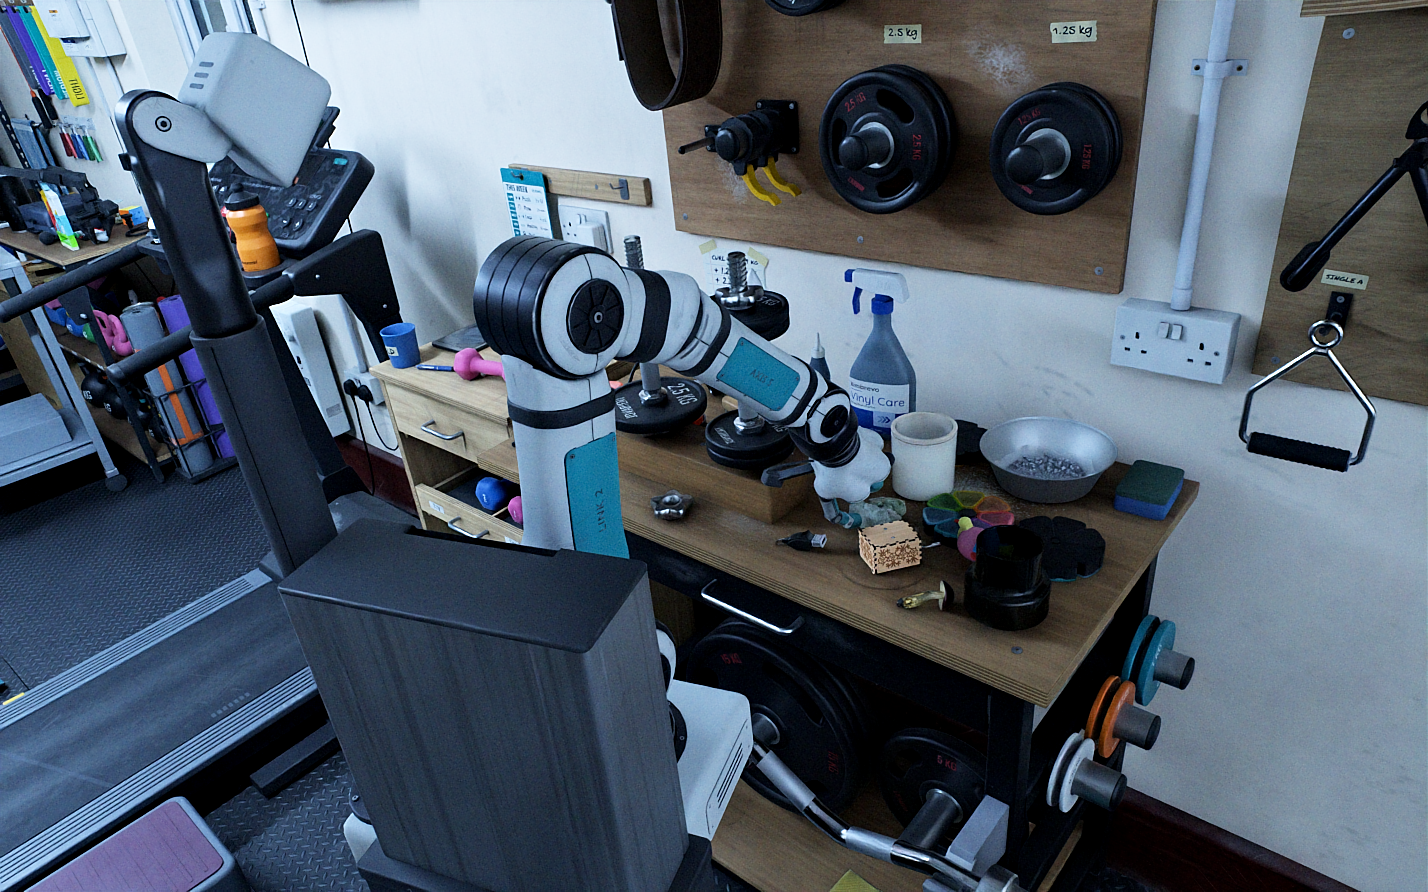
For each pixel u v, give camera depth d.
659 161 1.794
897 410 1.484
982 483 1.382
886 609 1.159
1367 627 1.309
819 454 1.095
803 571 1.241
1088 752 1.243
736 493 1.363
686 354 0.848
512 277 0.714
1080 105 1.177
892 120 1.345
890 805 1.593
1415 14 0.996
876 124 1.361
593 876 0.731
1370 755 1.386
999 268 1.417
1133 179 1.243
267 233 1.924
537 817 0.720
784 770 1.240
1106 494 1.326
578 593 0.654
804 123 1.529
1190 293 1.254
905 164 1.362
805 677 1.546
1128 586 1.164
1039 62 1.253
